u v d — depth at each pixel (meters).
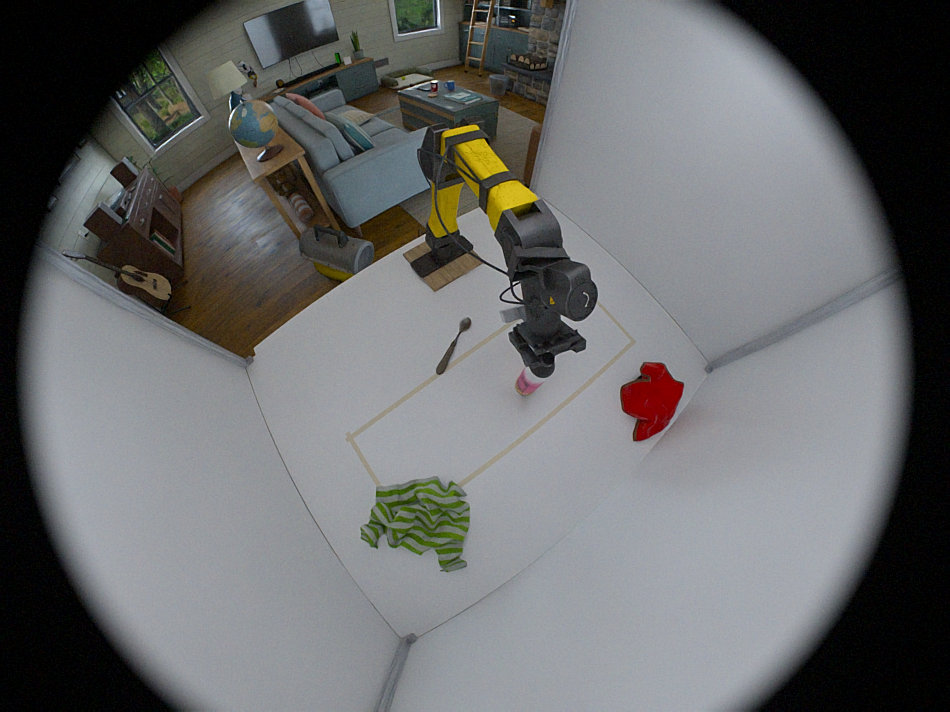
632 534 0.388
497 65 3.063
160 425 0.301
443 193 0.469
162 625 0.129
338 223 1.954
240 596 0.254
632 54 0.319
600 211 0.730
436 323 0.726
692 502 0.334
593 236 0.823
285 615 0.296
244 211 2.114
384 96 2.921
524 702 0.194
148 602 0.133
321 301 0.759
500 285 0.764
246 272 1.833
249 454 0.500
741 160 0.312
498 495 0.592
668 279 0.671
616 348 0.703
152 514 0.209
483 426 0.642
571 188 0.759
